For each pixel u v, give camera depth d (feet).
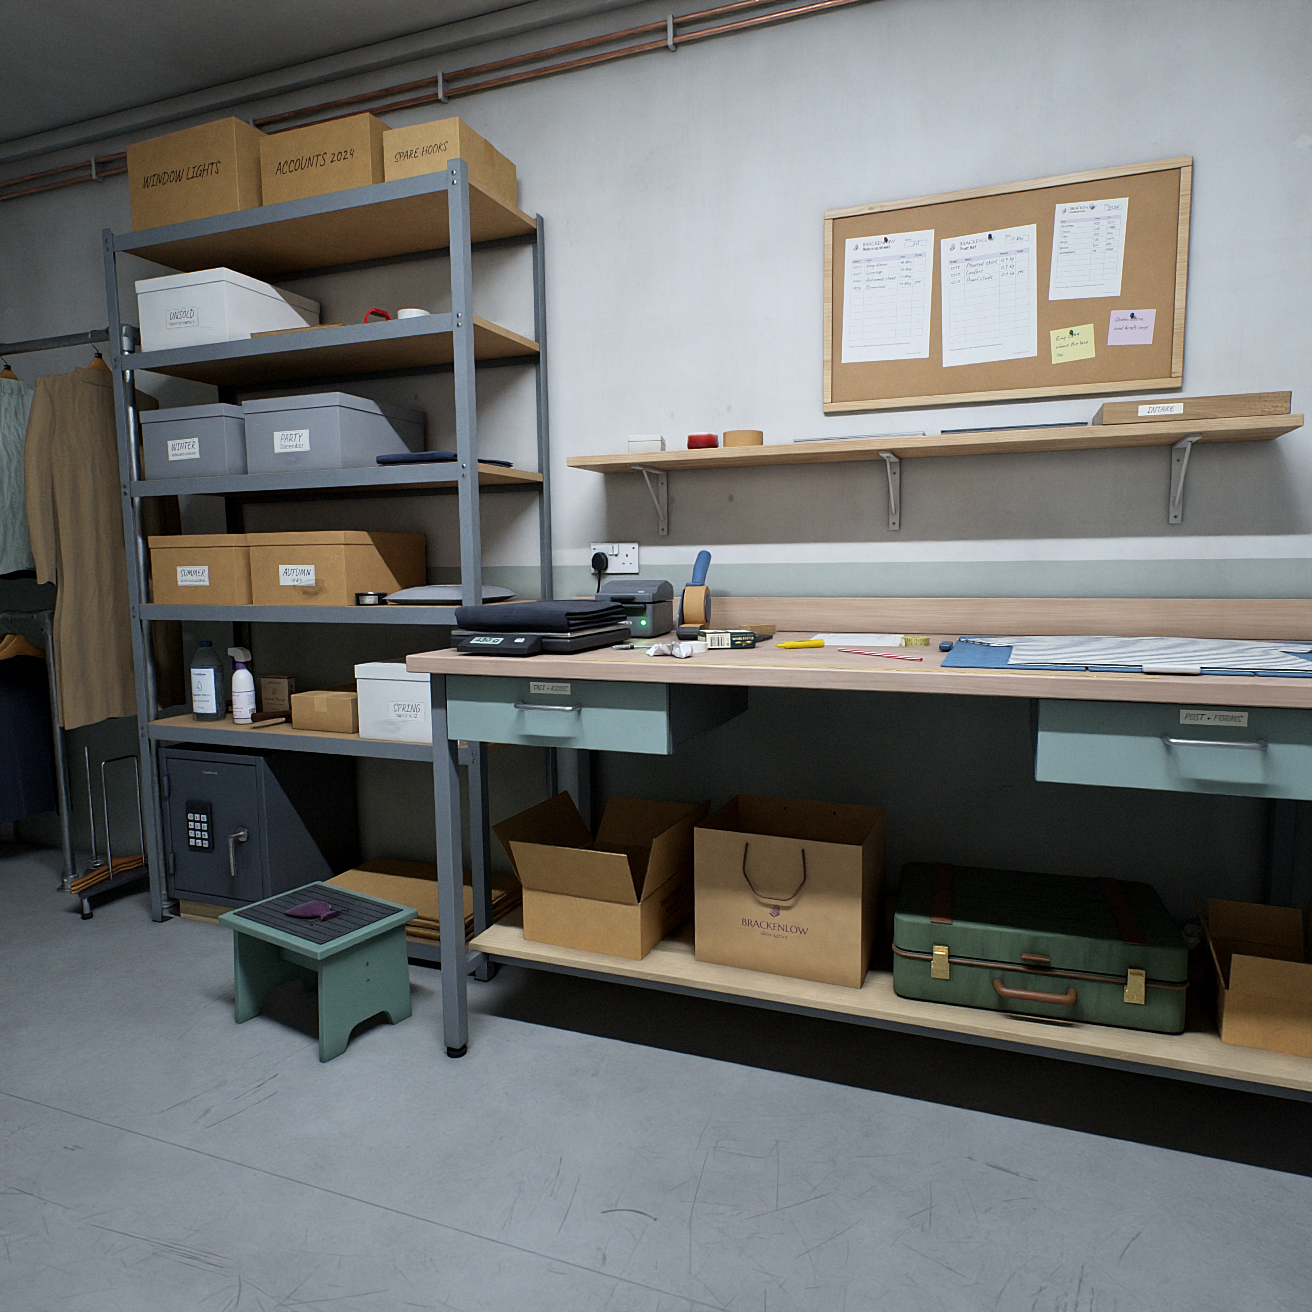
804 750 7.967
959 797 7.528
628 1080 6.283
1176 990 5.386
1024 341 6.966
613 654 6.128
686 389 8.021
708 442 7.616
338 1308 4.391
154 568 8.780
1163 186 6.537
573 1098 6.081
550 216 8.322
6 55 8.799
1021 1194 5.115
